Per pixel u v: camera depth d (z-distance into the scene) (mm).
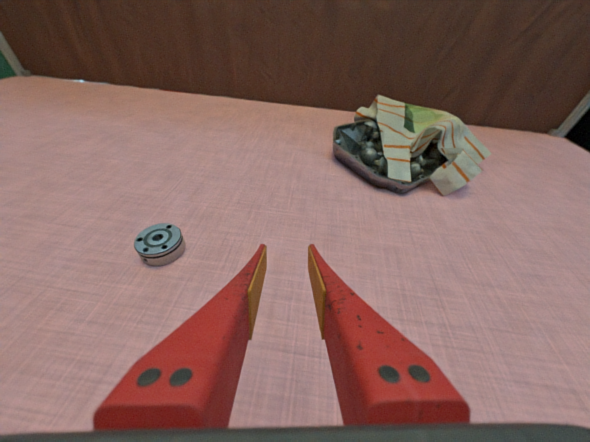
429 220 397
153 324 243
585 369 239
